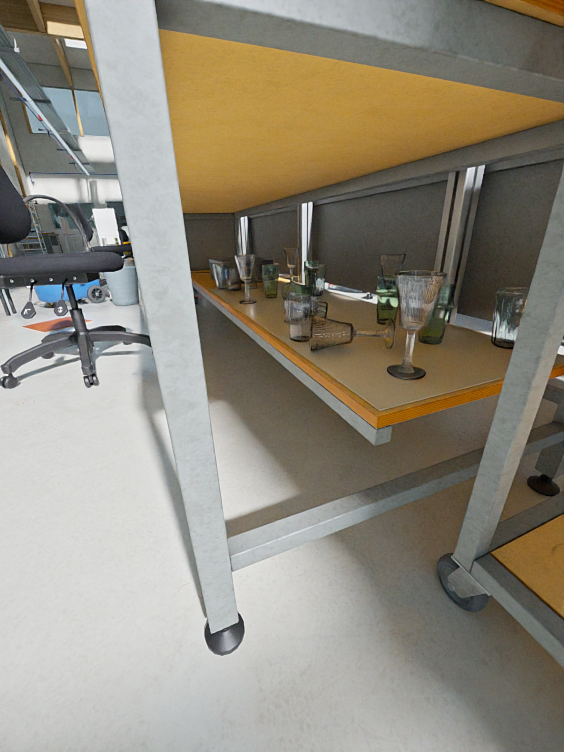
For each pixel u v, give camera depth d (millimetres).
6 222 1256
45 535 638
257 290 1520
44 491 753
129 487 758
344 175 1049
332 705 394
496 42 276
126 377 1368
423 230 1060
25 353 1309
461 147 731
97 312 2644
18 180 11348
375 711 387
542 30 288
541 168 724
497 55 281
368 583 532
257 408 1088
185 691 410
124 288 2806
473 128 595
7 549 611
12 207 1298
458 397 509
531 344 308
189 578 550
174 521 662
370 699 398
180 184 1116
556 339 301
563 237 269
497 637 454
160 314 255
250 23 218
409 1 239
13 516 685
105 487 760
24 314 1190
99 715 391
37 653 453
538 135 590
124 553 597
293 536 427
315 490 731
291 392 1190
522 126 589
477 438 893
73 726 382
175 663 438
